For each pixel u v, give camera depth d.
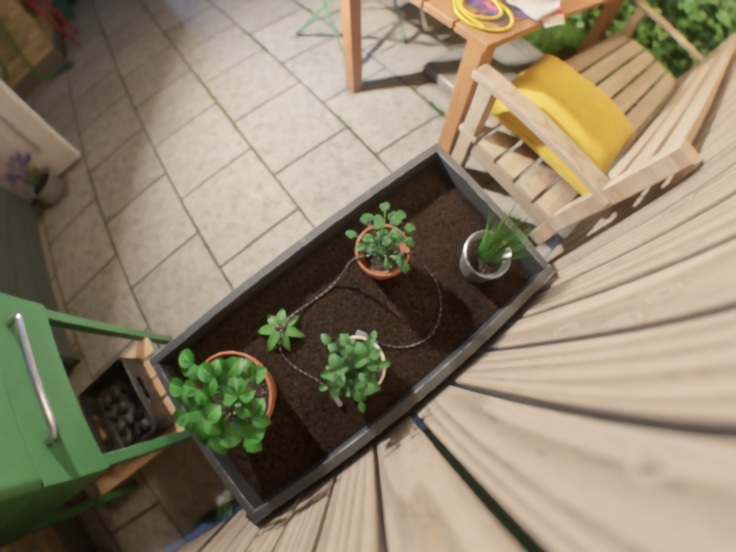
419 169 0.831
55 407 0.447
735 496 0.064
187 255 1.255
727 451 0.085
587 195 0.683
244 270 1.239
